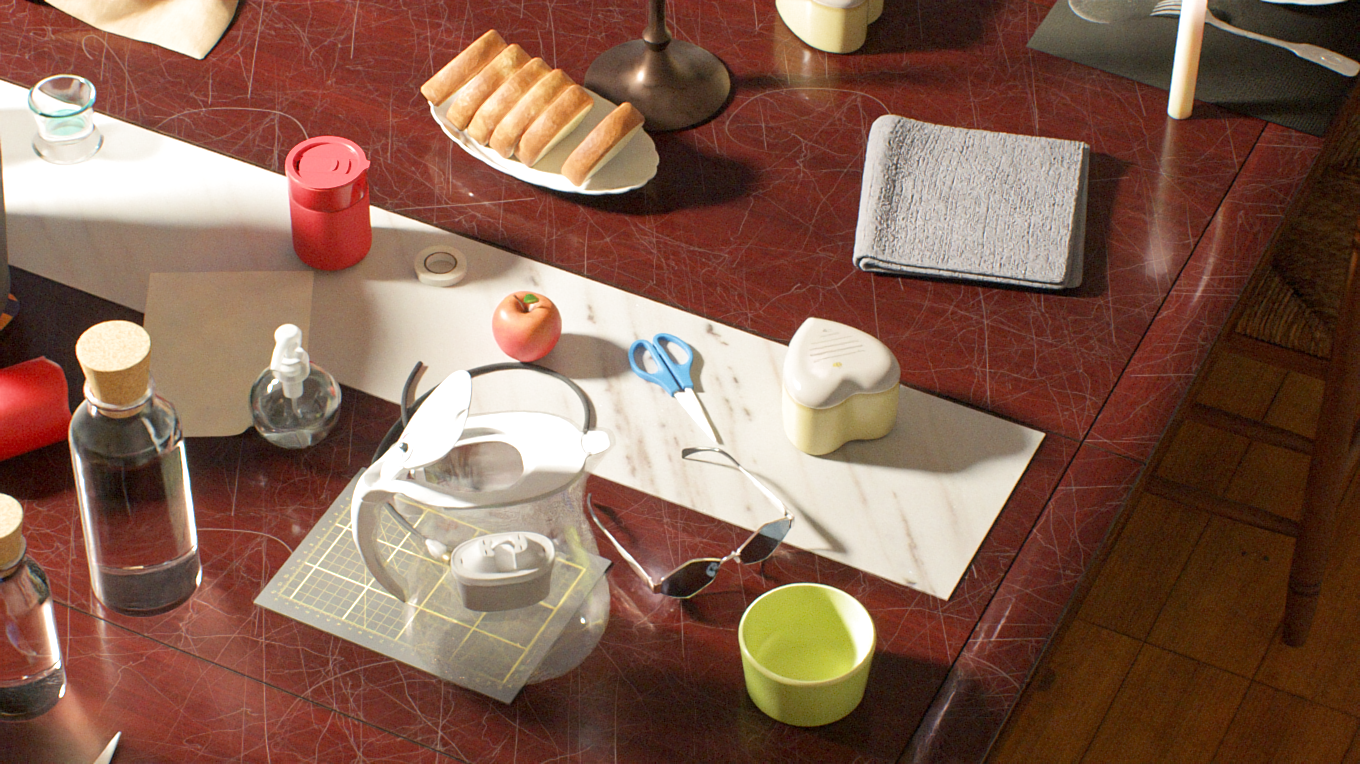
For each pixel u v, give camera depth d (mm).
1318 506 3751
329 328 3164
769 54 3447
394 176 3316
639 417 3084
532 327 3092
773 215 3277
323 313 3178
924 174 3291
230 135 3358
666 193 3299
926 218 3247
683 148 3346
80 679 2869
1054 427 3078
